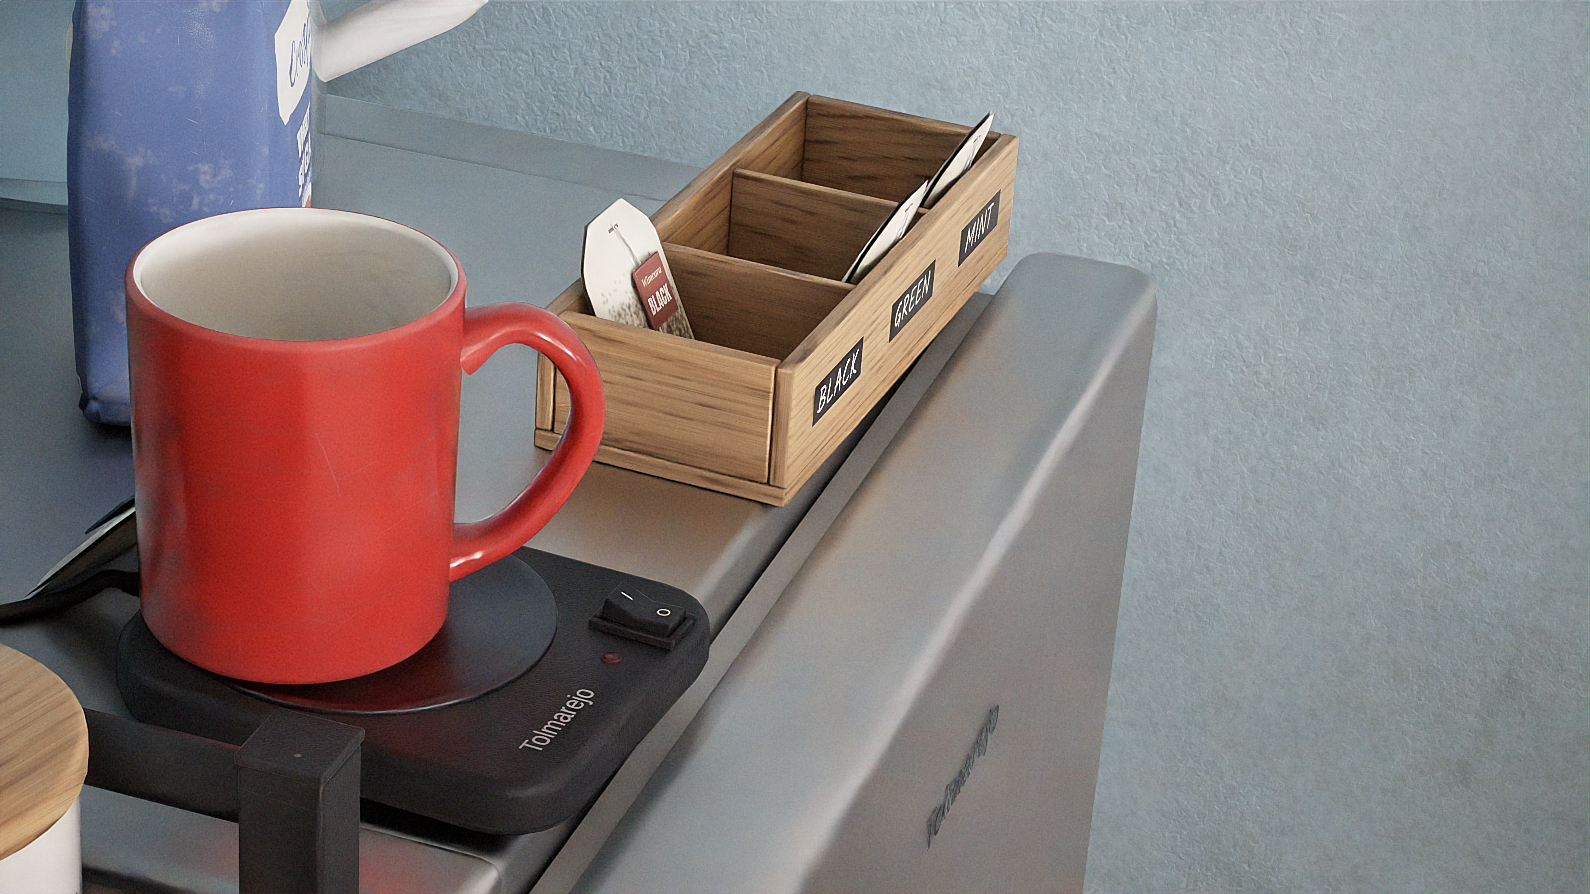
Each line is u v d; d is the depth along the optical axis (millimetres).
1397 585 1388
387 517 830
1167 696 1444
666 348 981
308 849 722
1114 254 1367
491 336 841
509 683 856
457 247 1135
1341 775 1433
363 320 877
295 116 979
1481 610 1381
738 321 1047
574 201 1176
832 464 1047
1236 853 1465
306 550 824
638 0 1388
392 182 1180
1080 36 1334
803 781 868
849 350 1013
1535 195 1302
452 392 837
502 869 823
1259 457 1384
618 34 1397
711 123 1401
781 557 996
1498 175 1303
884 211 1089
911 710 922
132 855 812
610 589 901
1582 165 1291
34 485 970
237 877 807
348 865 738
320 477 815
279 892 729
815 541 1006
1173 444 1394
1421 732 1413
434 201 1168
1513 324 1326
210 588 832
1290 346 1360
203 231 857
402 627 849
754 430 981
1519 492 1354
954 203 1085
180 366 808
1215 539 1406
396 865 815
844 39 1366
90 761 734
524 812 819
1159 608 1428
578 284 1010
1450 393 1346
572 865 849
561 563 912
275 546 823
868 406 1045
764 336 1046
